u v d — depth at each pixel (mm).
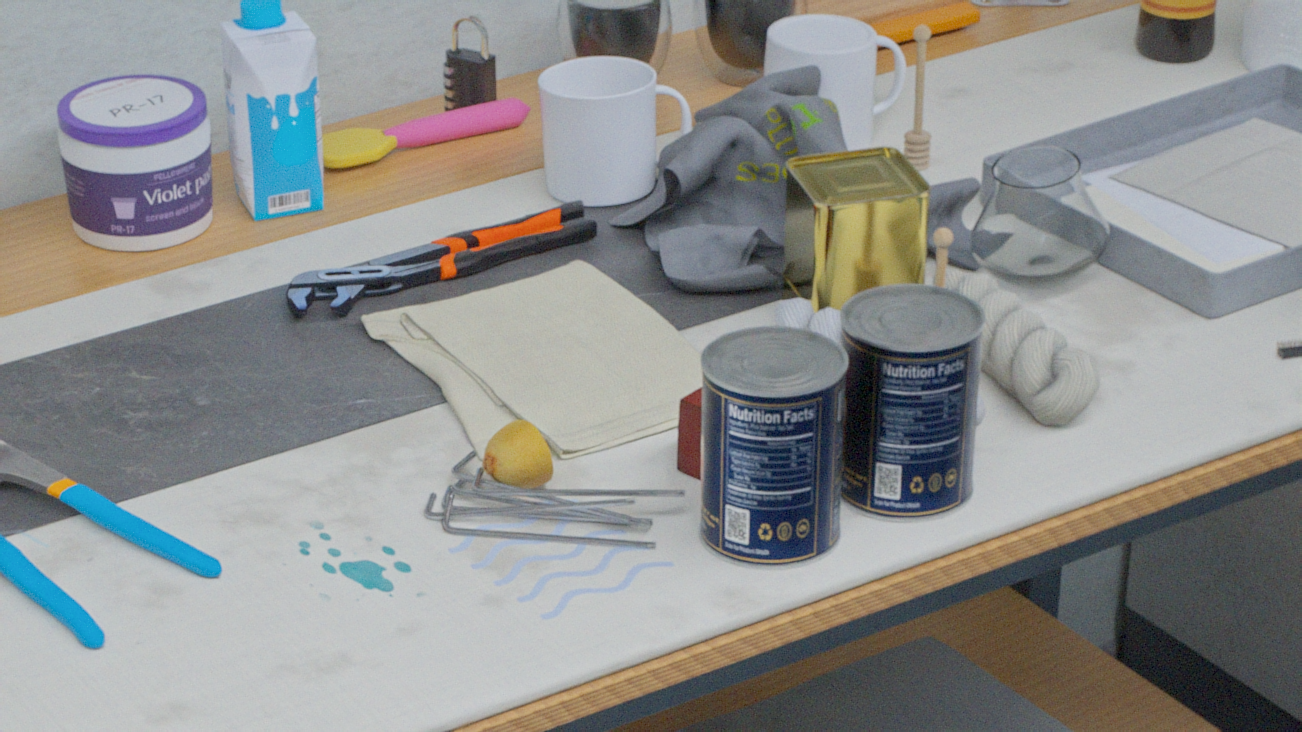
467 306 2130
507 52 2496
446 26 2455
